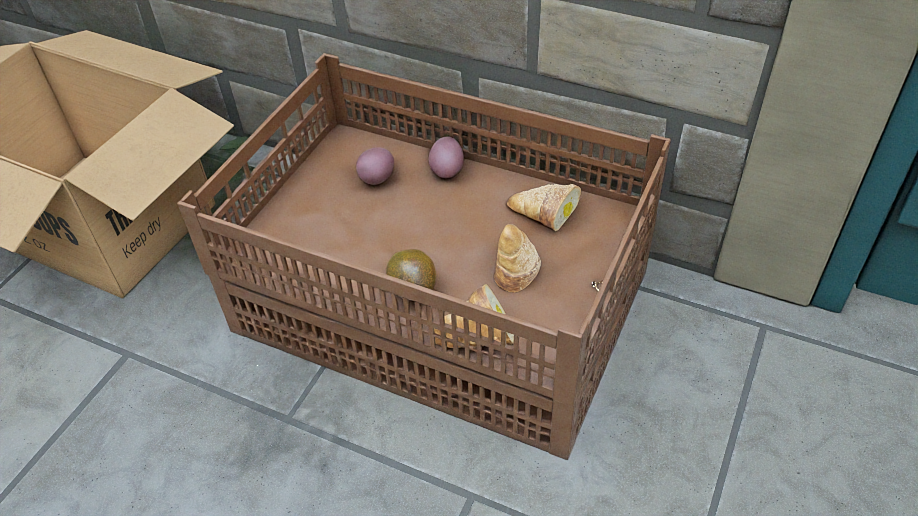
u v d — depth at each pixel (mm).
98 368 1366
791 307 1398
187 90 1716
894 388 1286
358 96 1452
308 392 1320
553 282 1246
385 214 1357
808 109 1140
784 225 1293
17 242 1225
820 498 1168
